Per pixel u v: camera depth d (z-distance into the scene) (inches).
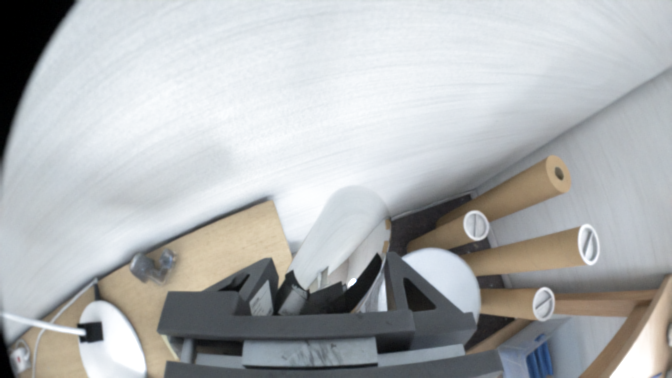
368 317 3.08
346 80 8.05
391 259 5.05
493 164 32.66
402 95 10.31
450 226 31.30
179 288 12.67
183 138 6.71
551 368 38.75
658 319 15.62
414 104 11.42
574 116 21.09
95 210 6.27
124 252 10.99
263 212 14.57
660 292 16.71
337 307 4.62
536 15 6.27
